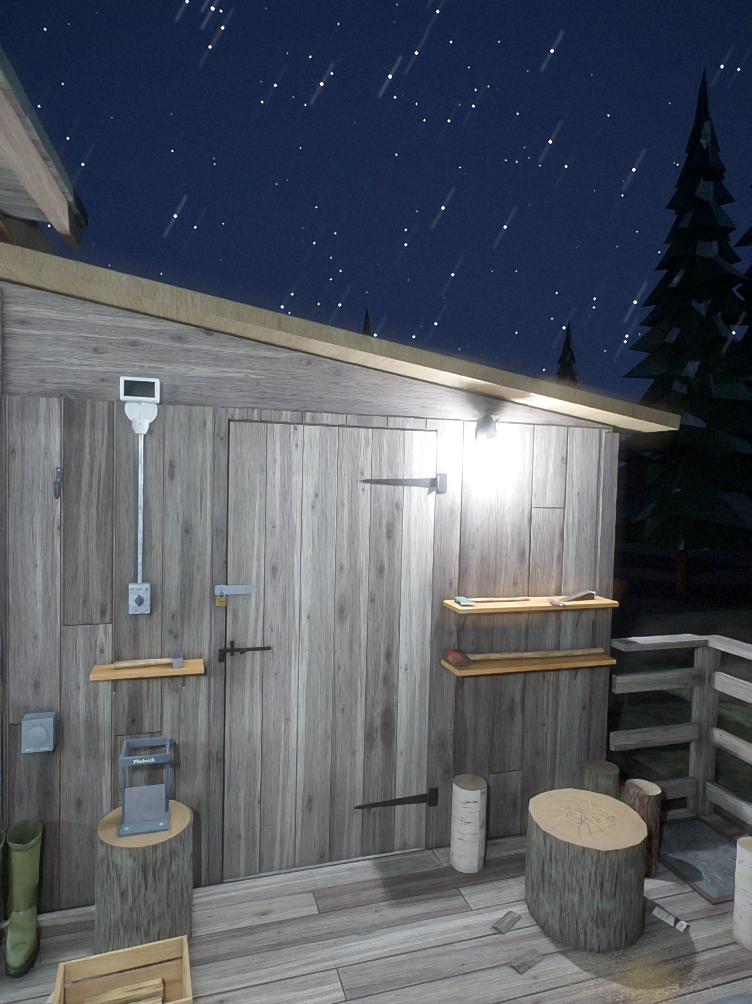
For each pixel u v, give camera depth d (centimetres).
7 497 236.0
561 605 280.0
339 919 246.5
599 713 318.1
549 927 241.1
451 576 291.7
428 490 286.1
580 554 312.3
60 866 248.0
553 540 307.3
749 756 305.9
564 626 311.6
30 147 157.9
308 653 273.0
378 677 283.3
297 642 271.3
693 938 240.8
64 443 240.3
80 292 233.2
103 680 248.7
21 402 235.3
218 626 261.1
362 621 279.7
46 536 240.0
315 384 268.9
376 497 278.8
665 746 421.9
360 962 225.1
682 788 330.4
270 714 269.4
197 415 254.4
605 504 312.9
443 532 289.5
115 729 251.0
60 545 241.8
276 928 240.7
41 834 234.4
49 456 239.0
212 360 255.7
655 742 323.6
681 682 326.7
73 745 246.5
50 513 240.0
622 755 406.5
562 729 314.2
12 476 235.6
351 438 274.0
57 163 181.1
